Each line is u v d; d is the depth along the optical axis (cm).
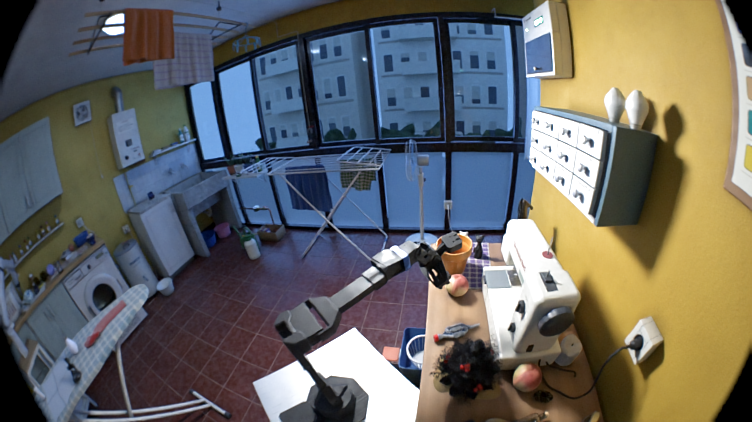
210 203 270.4
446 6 161.8
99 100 117.3
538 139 70.8
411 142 215.1
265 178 270.5
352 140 238.4
